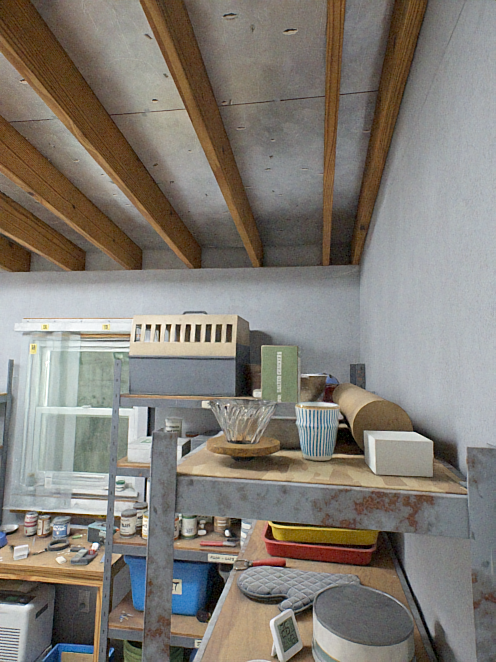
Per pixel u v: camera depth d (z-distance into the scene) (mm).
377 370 1659
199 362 2022
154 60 1310
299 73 1335
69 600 2536
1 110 1561
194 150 1733
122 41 1252
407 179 1106
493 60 570
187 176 1921
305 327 2436
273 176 1894
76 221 2049
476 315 613
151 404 2025
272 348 1157
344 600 840
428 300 882
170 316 2097
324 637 760
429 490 543
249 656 793
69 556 2198
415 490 546
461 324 677
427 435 891
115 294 2654
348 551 1151
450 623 754
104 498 2553
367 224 1920
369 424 730
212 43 1243
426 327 897
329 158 1451
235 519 2249
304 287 2457
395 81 1124
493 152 562
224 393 1999
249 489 568
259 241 2488
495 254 550
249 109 1495
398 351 1215
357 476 601
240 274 2529
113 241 2408
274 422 788
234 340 2006
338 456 730
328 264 2425
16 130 1661
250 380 2112
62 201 1941
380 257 1586
